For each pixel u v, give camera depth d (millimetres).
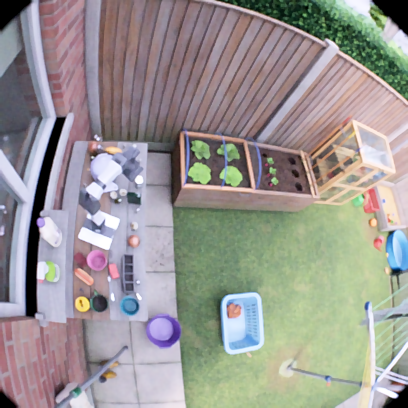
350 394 2174
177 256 2325
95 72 1507
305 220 2931
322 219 3029
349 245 3030
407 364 2147
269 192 2348
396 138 2419
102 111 1989
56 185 1176
